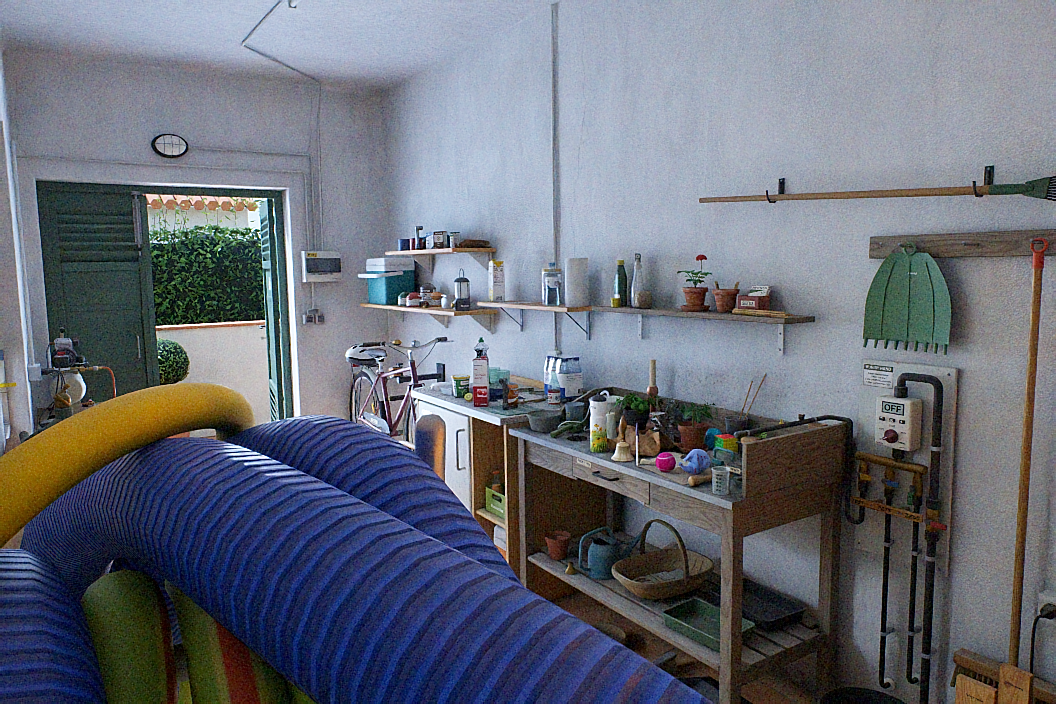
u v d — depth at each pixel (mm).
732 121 2839
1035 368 1977
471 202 4559
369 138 5571
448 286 4898
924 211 2254
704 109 2951
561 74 3710
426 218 5100
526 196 4051
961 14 2118
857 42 2390
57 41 4201
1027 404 1992
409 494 255
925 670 2294
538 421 3133
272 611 187
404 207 5386
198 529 214
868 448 2443
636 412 3046
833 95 2475
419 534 197
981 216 2119
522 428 3219
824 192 2472
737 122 2818
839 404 2548
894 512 2330
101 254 4868
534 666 158
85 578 432
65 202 4732
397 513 249
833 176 2500
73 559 374
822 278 2564
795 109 2600
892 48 2297
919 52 2229
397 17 3880
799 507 2421
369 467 267
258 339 7195
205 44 4305
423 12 3818
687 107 3025
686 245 3087
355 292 5614
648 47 3184
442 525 246
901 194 2246
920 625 2363
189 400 303
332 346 5553
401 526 200
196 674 245
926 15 2202
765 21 2679
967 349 2181
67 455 241
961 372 2200
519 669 158
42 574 238
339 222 5500
